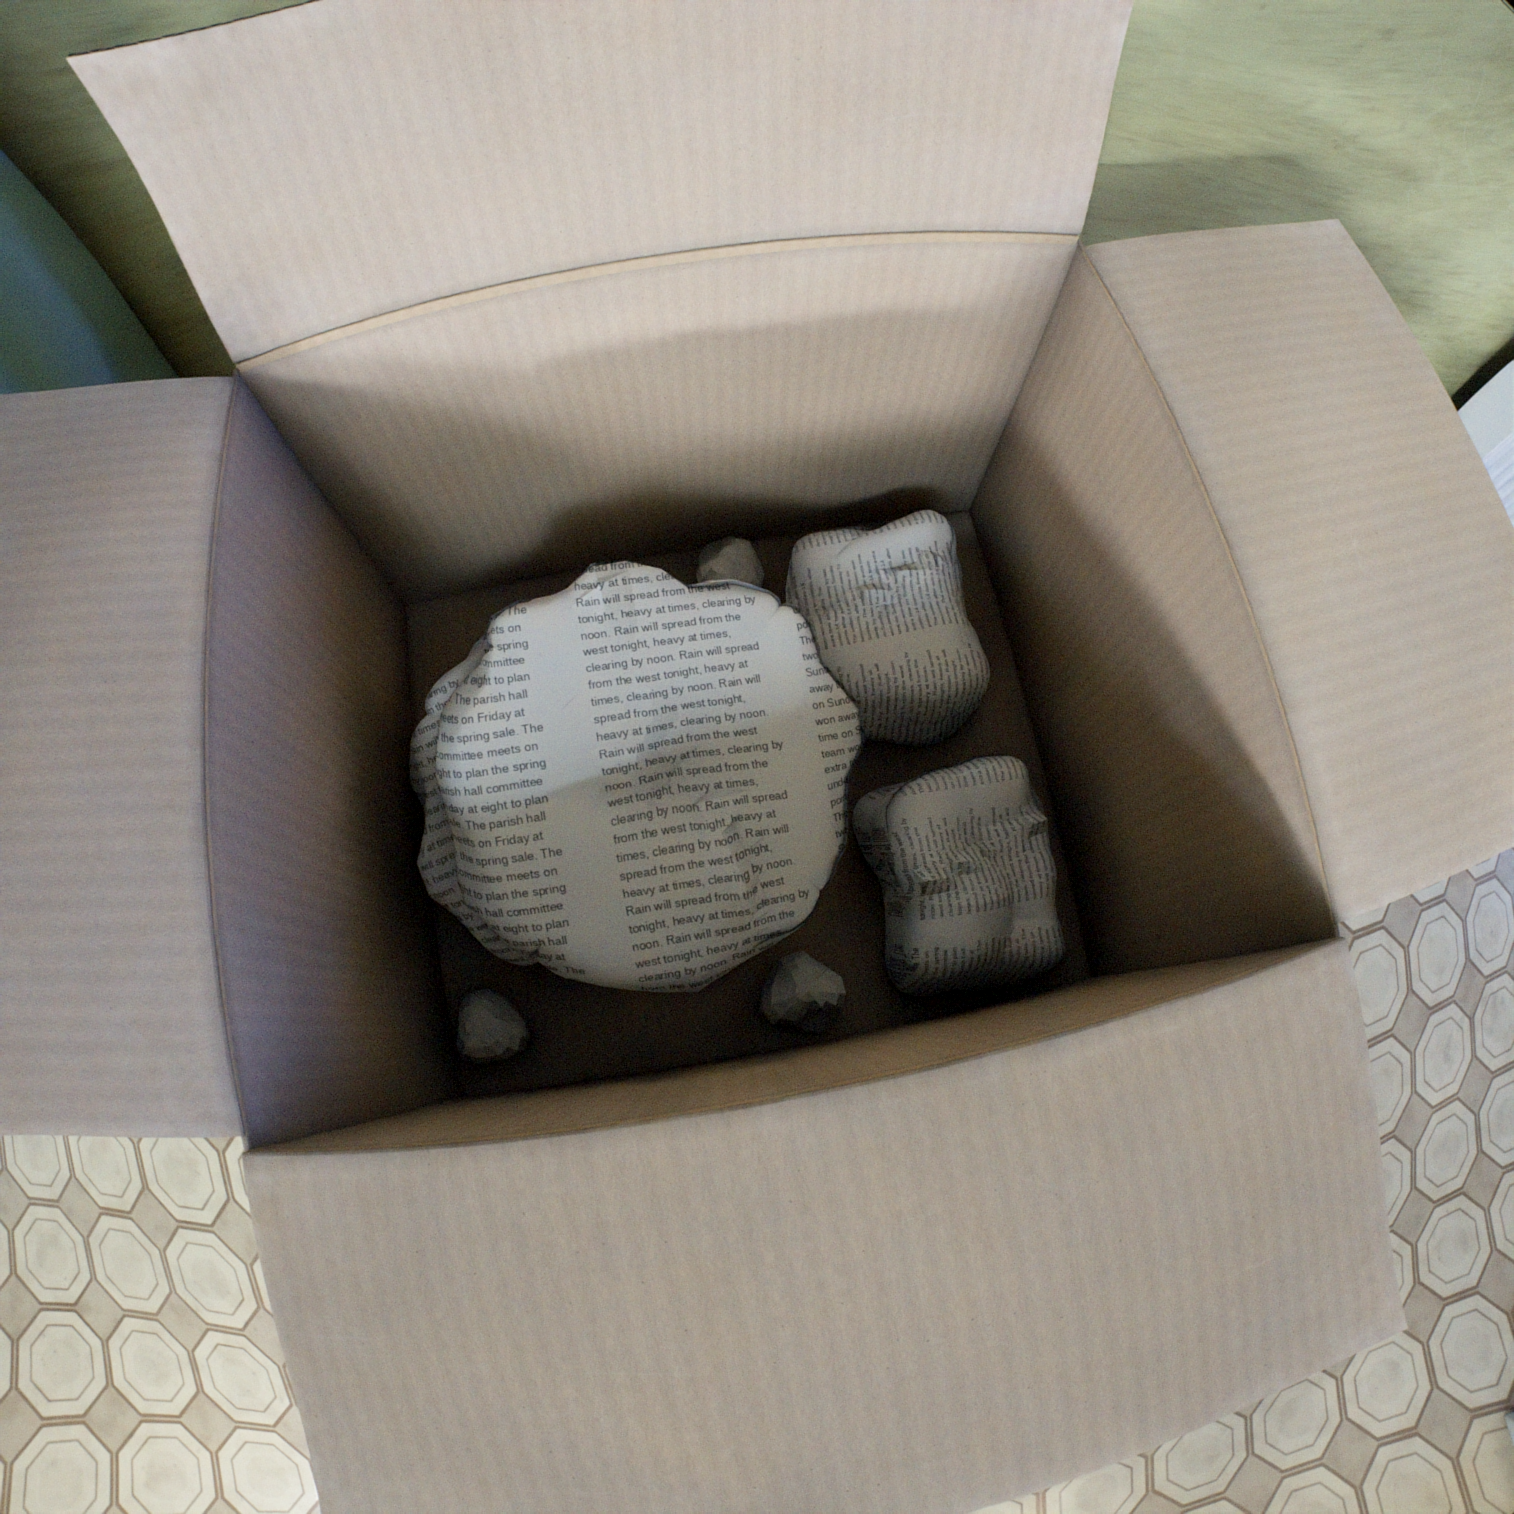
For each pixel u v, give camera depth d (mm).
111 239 348
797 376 412
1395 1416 784
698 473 480
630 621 402
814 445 473
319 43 190
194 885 258
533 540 513
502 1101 385
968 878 443
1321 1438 780
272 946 298
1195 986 262
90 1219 852
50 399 264
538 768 383
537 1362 210
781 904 402
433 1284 219
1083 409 380
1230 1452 782
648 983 384
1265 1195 220
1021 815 461
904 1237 224
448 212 276
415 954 459
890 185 299
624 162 274
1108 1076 240
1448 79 341
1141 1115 235
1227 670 311
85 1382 790
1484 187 407
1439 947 956
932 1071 244
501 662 386
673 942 386
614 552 546
